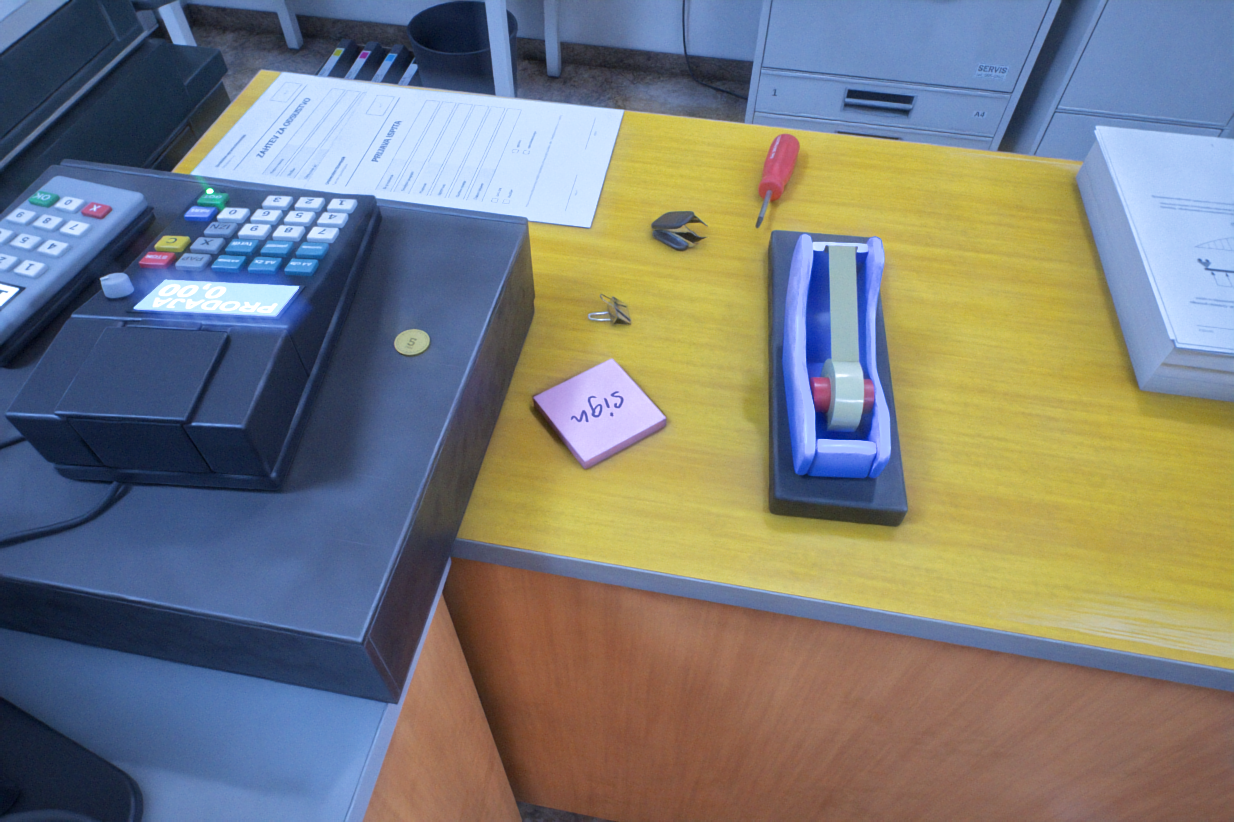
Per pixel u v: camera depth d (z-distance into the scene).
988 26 1.722
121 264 0.604
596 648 0.716
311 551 0.458
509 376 0.656
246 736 0.492
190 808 0.467
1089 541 0.582
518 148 0.870
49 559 0.454
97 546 0.459
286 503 0.478
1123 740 0.665
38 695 0.506
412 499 0.480
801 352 0.594
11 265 0.557
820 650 0.637
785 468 0.589
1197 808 0.752
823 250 0.595
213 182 0.671
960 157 0.871
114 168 0.681
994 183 0.843
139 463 0.462
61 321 0.567
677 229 0.761
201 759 0.484
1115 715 0.631
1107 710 0.627
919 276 0.754
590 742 0.936
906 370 0.682
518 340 0.668
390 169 0.844
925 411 0.654
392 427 0.513
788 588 0.557
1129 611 0.549
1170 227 0.711
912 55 1.797
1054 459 0.626
